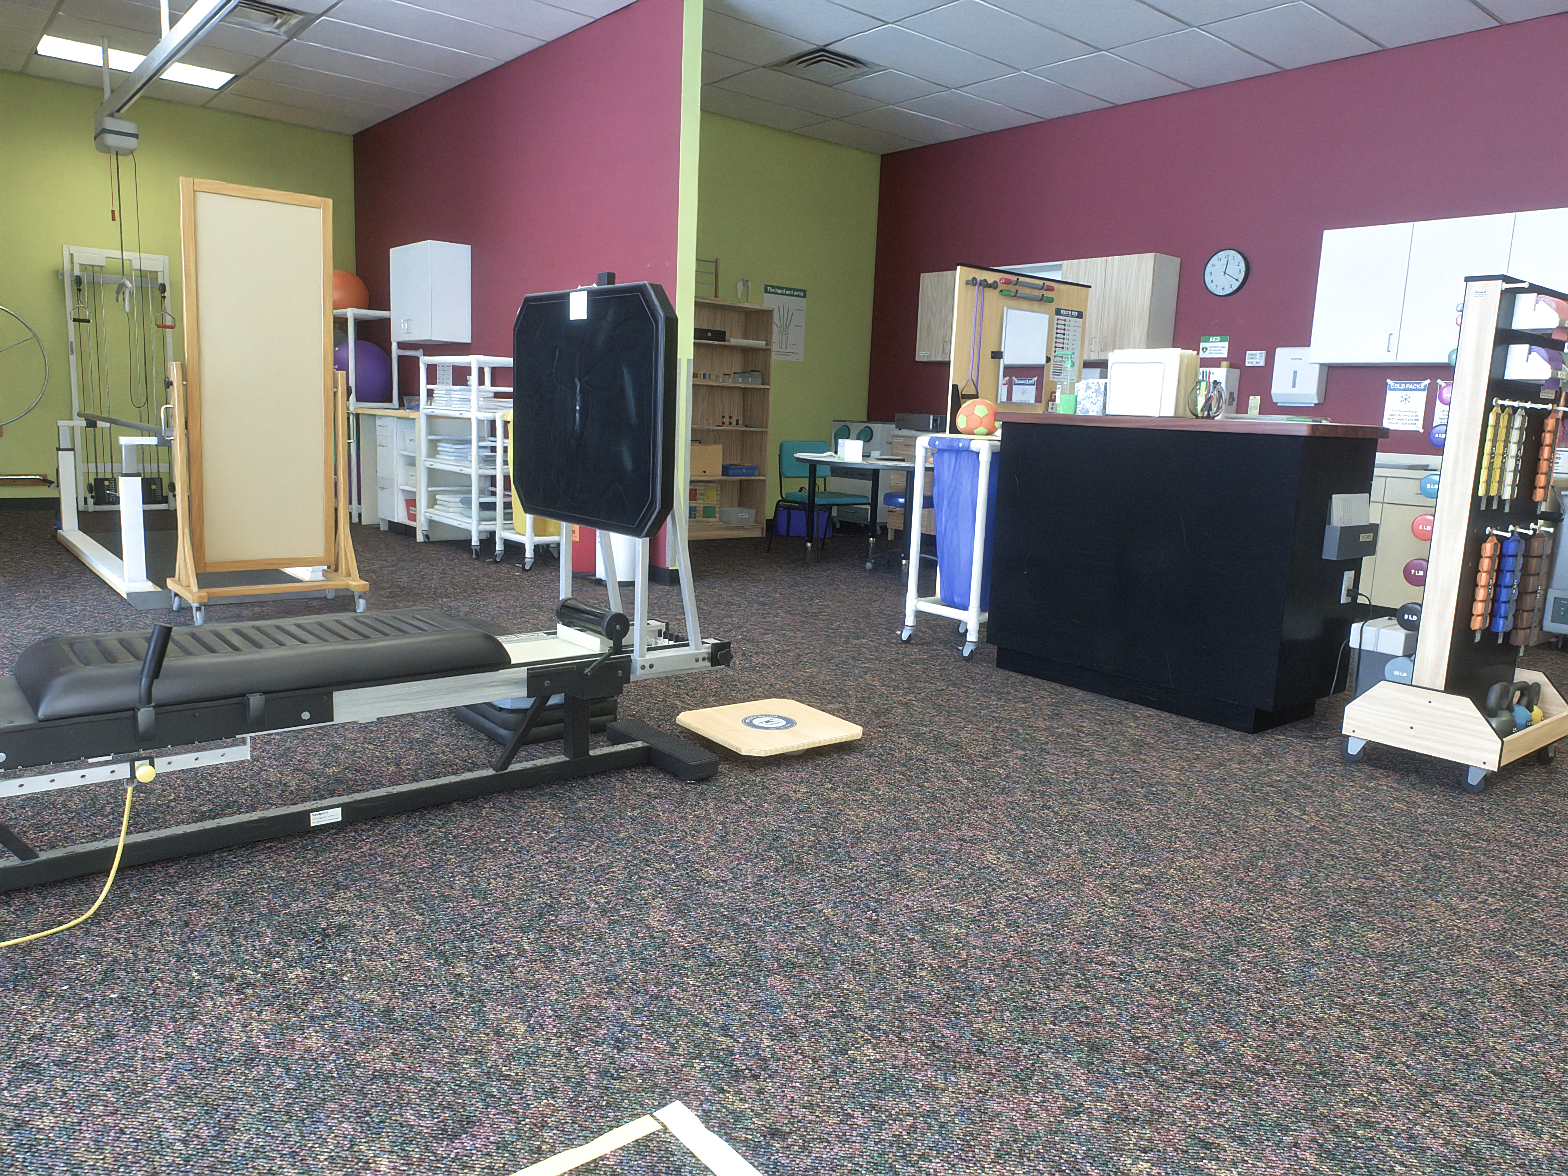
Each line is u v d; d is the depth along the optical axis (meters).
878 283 9.824
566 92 6.899
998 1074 1.778
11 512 8.508
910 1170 1.544
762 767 3.245
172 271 9.072
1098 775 3.305
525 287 7.501
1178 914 2.389
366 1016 1.866
